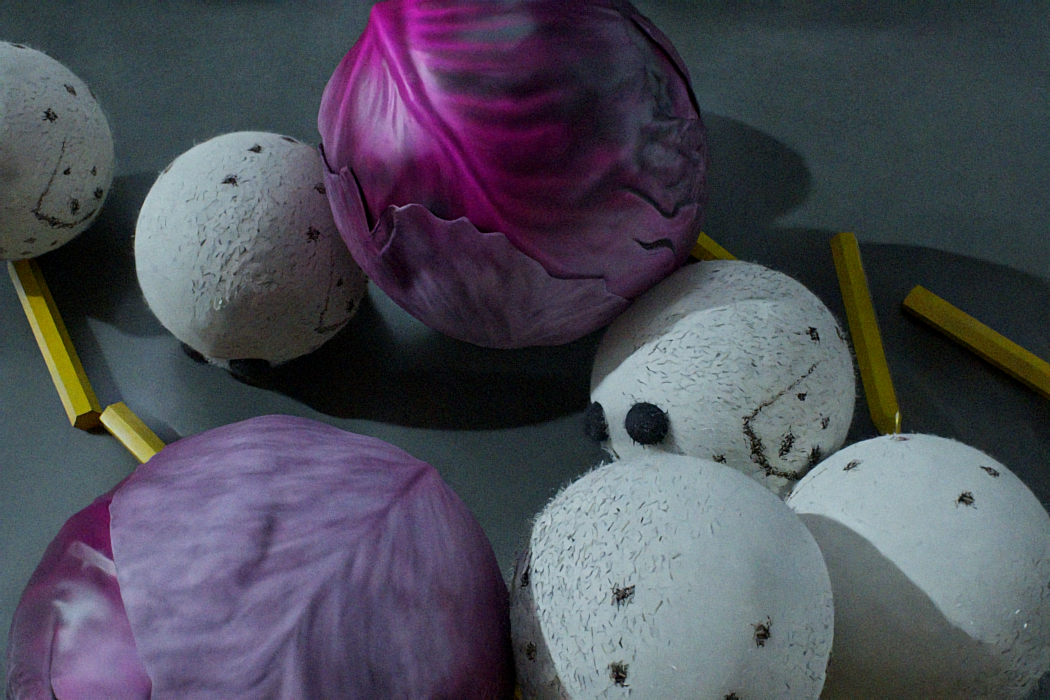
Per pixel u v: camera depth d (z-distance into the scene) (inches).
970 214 21.95
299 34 25.42
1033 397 19.33
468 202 14.69
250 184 17.27
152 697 10.76
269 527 11.49
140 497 12.00
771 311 15.59
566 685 12.06
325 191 17.93
